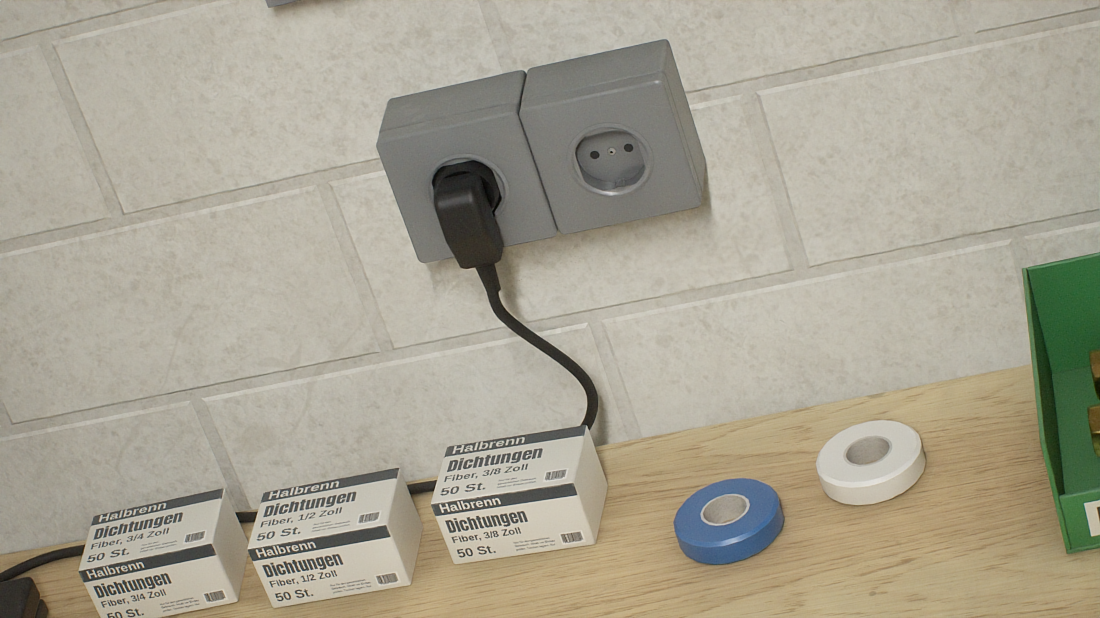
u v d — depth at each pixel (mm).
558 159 1565
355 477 1666
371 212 1653
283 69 1607
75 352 1727
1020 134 1584
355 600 1643
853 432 1609
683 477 1650
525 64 1591
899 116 1585
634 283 1662
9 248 1693
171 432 1753
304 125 1626
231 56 1605
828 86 1579
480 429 1729
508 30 1580
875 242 1631
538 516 1614
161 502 1704
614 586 1583
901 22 1553
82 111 1634
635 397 1706
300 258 1675
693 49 1575
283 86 1613
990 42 1556
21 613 1679
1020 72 1563
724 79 1584
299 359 1714
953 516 1545
